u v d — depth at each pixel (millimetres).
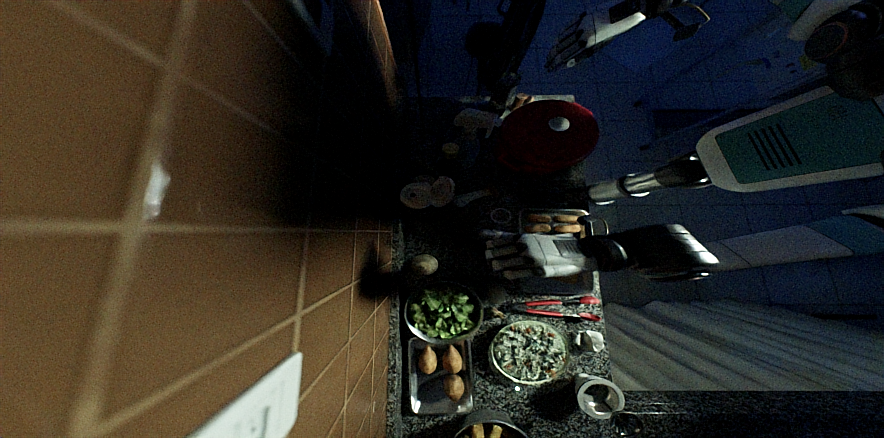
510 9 605
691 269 213
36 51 62
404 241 560
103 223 73
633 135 1645
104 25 74
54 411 64
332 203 227
